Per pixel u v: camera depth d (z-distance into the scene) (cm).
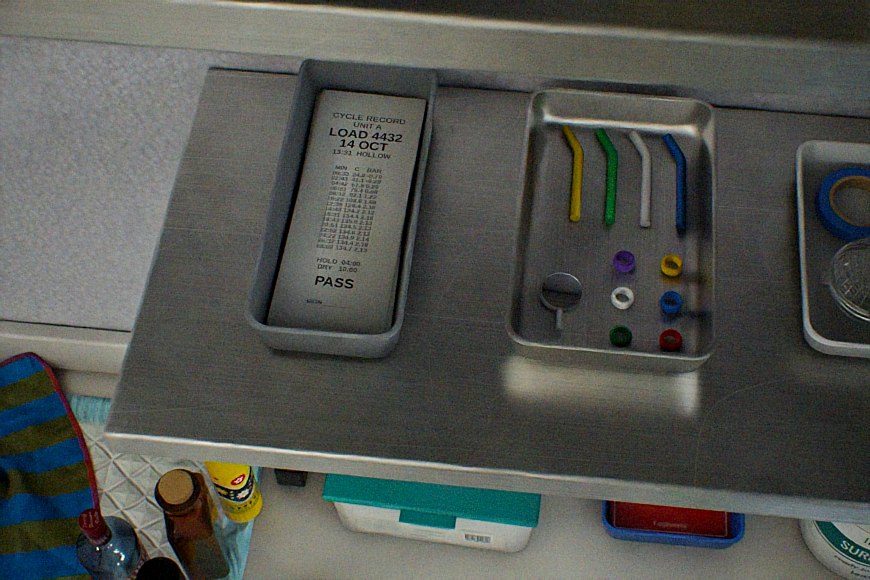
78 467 97.5
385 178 65.2
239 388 59.9
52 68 72.9
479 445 58.2
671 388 59.7
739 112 68.8
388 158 66.0
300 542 94.6
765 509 57.8
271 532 95.1
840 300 59.1
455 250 64.1
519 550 93.5
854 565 90.1
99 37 35.2
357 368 60.5
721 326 61.6
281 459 58.9
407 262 60.1
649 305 61.9
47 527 94.3
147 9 34.0
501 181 66.4
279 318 60.7
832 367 60.3
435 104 69.3
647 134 67.5
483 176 66.6
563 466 57.6
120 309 96.4
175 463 98.0
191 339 61.4
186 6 33.8
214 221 65.2
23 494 95.0
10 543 94.3
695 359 57.8
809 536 92.7
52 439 99.0
